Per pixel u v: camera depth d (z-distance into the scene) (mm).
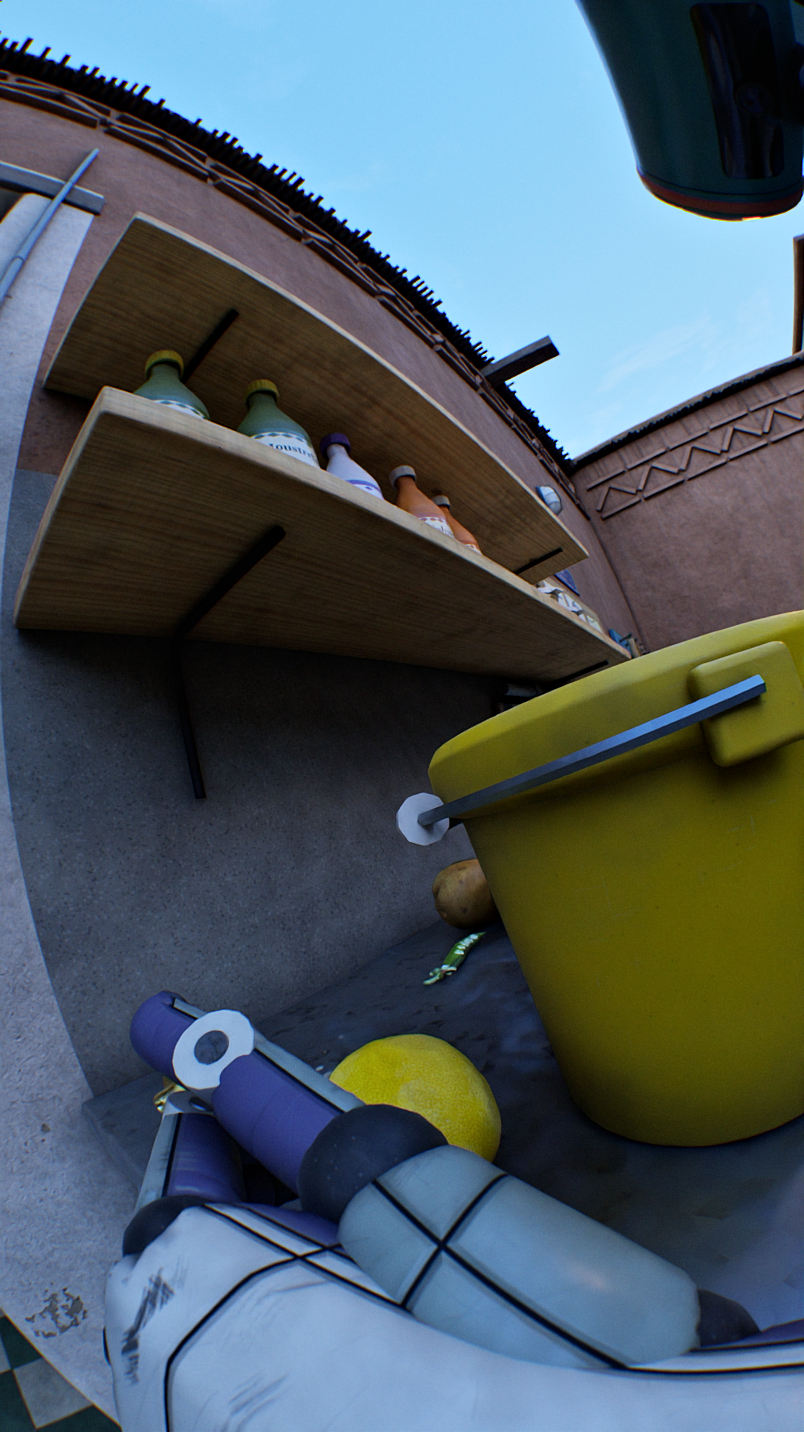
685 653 92
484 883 456
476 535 921
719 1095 96
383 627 518
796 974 89
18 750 269
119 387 365
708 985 97
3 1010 209
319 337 393
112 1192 204
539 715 110
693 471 3195
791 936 90
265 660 477
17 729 272
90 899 282
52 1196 174
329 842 472
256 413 374
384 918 496
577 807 112
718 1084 96
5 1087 189
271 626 435
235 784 408
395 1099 117
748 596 3085
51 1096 209
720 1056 96
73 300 359
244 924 371
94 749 316
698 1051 99
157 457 197
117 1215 197
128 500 218
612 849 108
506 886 143
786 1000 90
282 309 345
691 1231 71
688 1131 101
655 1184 94
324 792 488
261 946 376
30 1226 152
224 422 474
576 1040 130
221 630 409
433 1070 127
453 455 656
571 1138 131
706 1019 98
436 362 1662
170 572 299
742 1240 59
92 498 204
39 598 262
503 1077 188
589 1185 105
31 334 311
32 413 312
